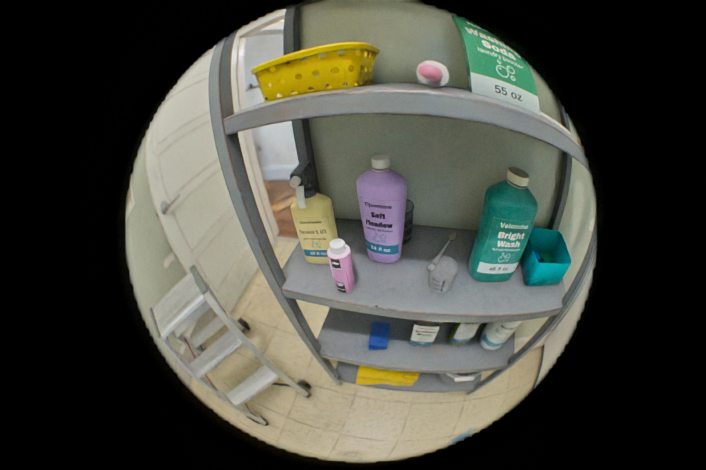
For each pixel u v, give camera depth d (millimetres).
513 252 398
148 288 742
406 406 900
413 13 281
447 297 450
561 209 443
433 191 585
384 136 530
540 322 807
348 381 954
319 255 540
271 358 1183
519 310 383
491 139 454
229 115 285
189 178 1025
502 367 575
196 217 1130
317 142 579
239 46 977
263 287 1660
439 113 216
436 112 216
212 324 1047
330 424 822
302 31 370
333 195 670
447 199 587
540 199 491
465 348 684
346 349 746
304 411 890
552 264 361
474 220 601
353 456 566
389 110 228
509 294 423
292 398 961
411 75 417
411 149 533
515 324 524
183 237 1017
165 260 956
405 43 362
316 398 974
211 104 255
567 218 478
